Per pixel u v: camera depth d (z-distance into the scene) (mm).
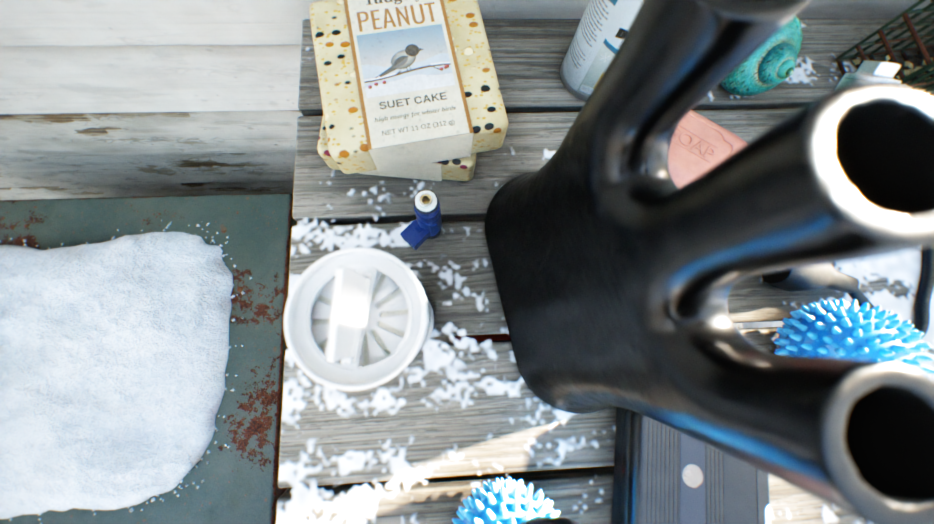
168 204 457
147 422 384
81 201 453
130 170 584
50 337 390
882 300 268
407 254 260
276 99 421
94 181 611
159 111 430
